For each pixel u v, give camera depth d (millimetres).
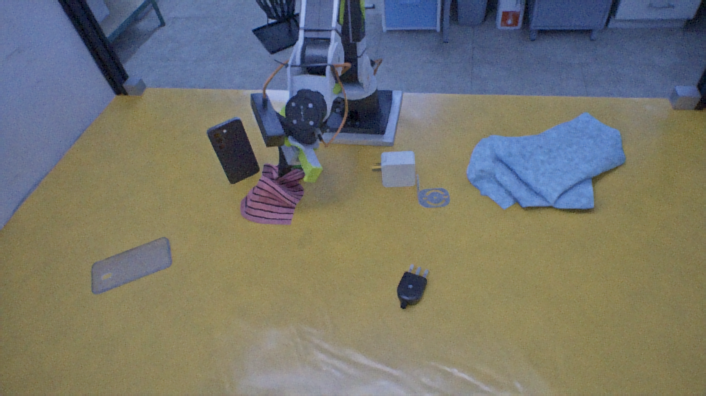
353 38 870
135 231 906
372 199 889
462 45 2850
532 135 932
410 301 719
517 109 1017
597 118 967
